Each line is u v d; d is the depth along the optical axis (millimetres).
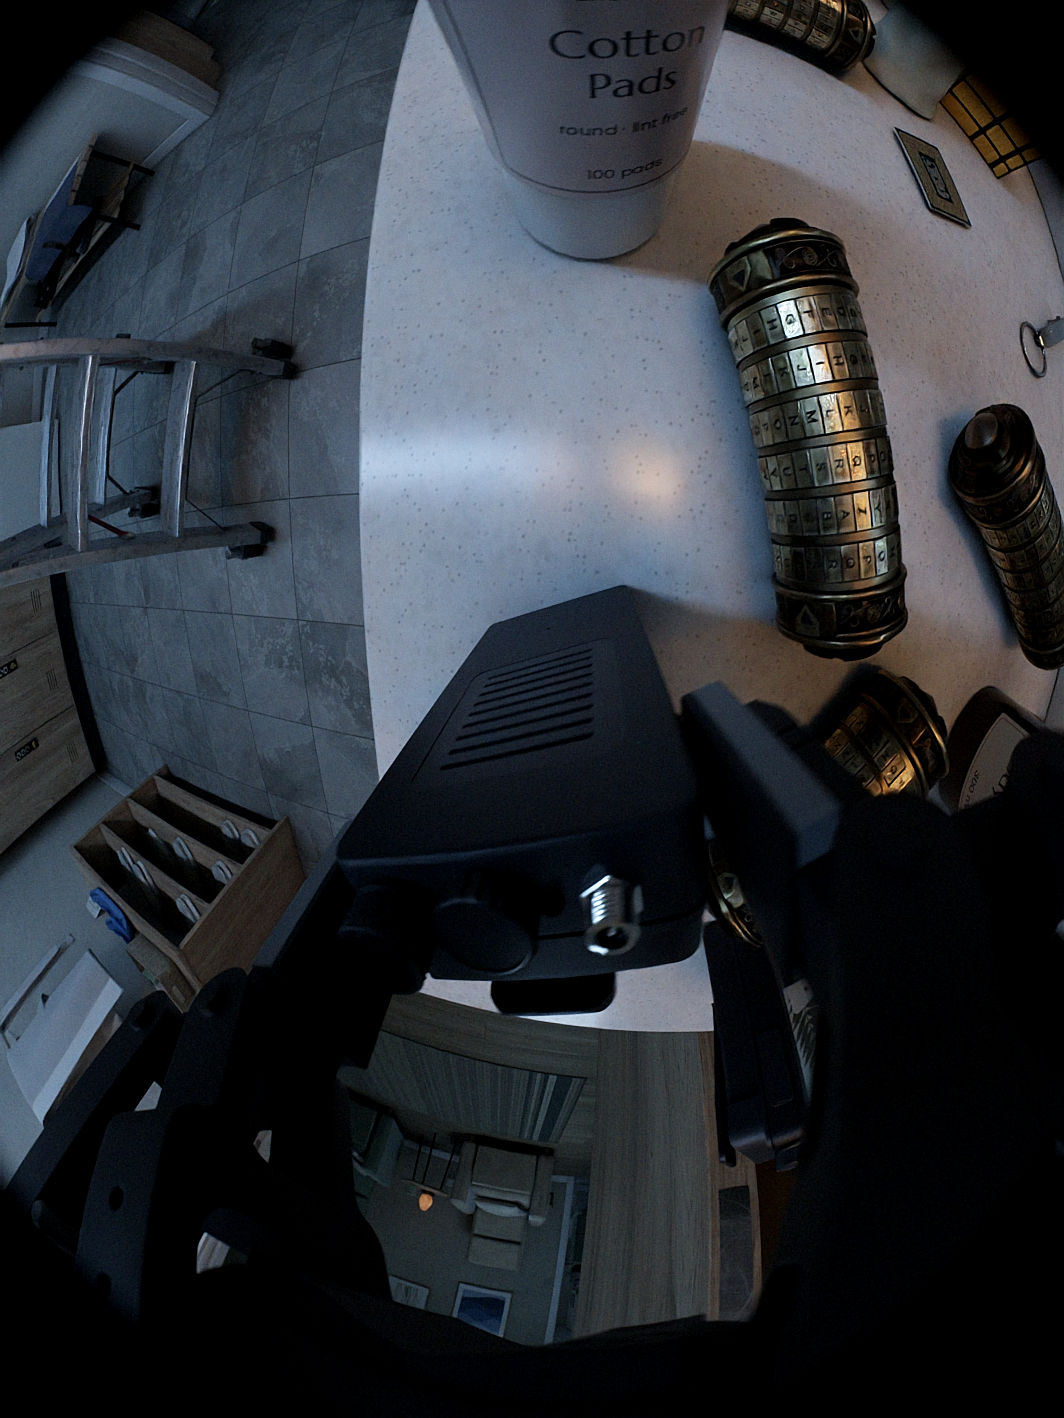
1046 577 67
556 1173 2661
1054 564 62
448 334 128
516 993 67
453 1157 2809
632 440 131
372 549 159
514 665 107
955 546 111
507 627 146
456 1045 1723
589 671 86
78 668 1430
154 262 733
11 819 873
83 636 1368
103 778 1635
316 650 1088
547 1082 1738
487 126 58
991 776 100
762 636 143
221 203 663
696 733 59
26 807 989
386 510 153
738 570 138
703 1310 72
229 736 1281
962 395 88
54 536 555
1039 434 72
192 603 1130
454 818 56
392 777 73
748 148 79
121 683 1375
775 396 88
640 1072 428
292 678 1136
